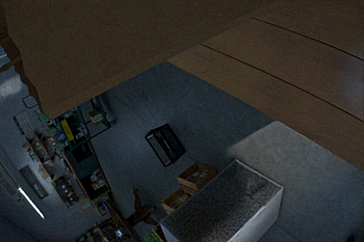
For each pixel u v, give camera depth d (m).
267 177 2.047
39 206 8.001
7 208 7.130
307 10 0.312
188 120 2.588
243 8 0.137
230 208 1.857
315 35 0.321
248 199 1.891
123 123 4.240
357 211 1.443
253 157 2.070
